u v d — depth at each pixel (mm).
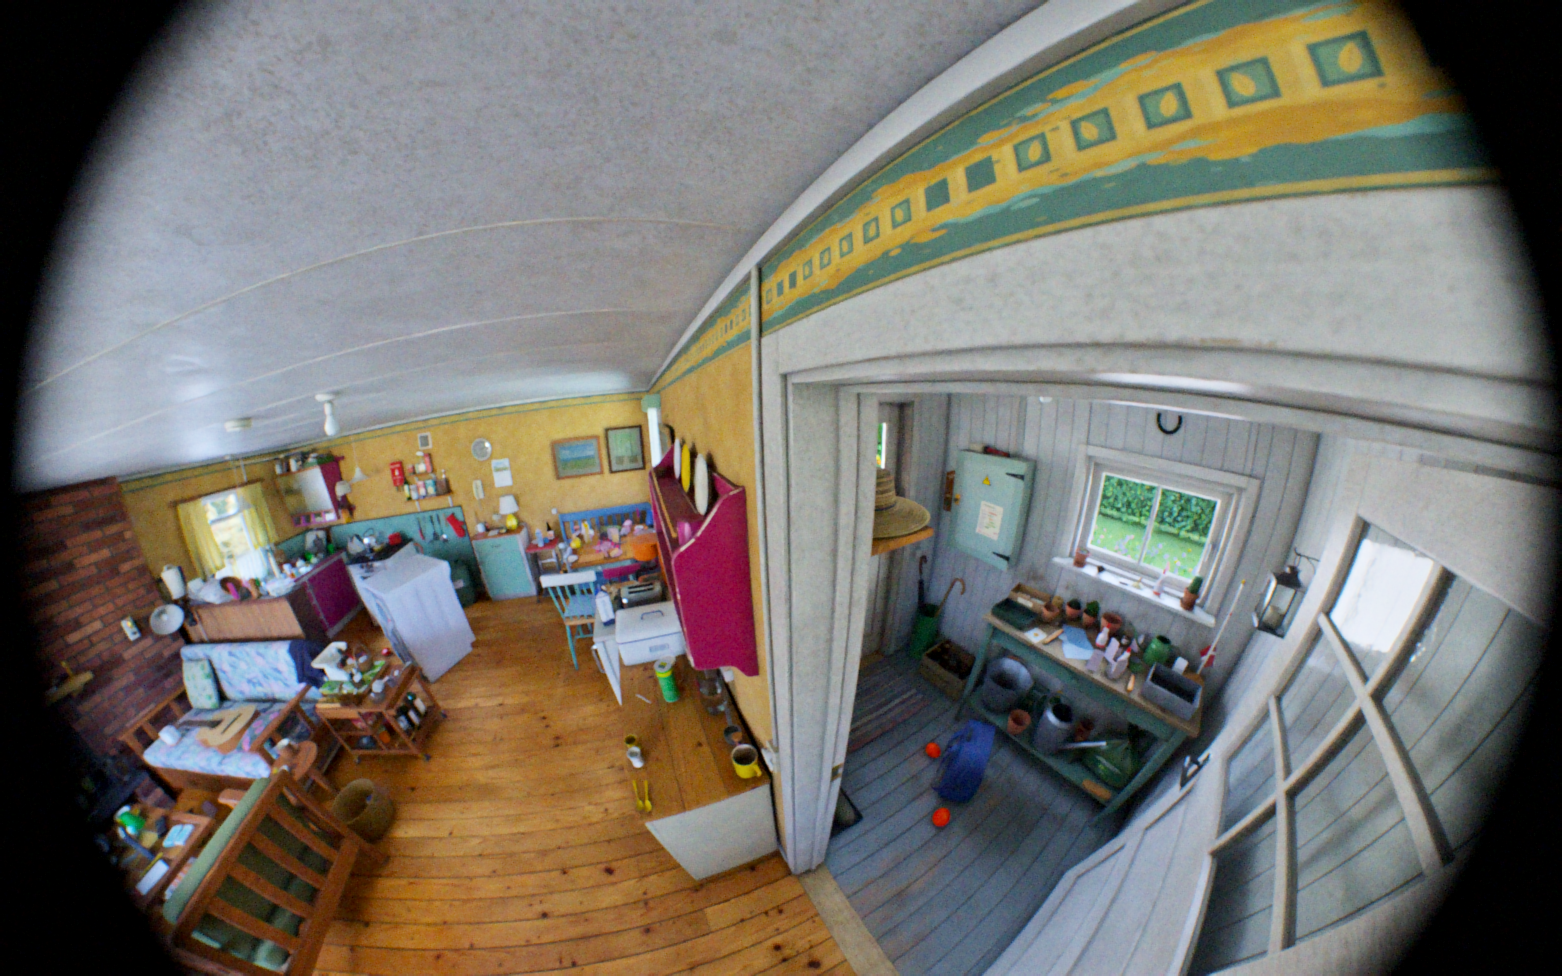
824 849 865
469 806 821
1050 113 78
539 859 725
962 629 2091
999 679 1636
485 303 405
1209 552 740
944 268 162
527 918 449
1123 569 1142
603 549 2621
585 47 74
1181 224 51
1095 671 933
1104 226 79
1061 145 82
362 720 711
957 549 1944
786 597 466
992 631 1449
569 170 181
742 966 474
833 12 73
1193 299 58
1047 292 113
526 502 3004
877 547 633
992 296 140
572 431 3116
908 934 560
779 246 349
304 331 180
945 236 164
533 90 90
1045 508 1503
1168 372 79
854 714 1828
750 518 590
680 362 1136
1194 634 746
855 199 226
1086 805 857
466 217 184
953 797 1125
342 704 661
